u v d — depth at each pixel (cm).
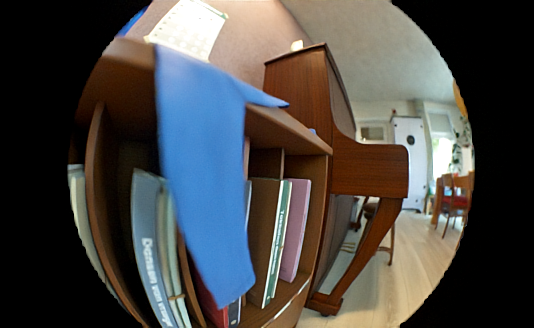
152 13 17.8
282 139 25.4
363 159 41.5
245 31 60.8
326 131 49.6
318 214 38.6
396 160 34.5
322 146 31.4
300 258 40.2
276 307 23.4
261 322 18.3
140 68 5.0
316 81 52.3
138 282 17.6
